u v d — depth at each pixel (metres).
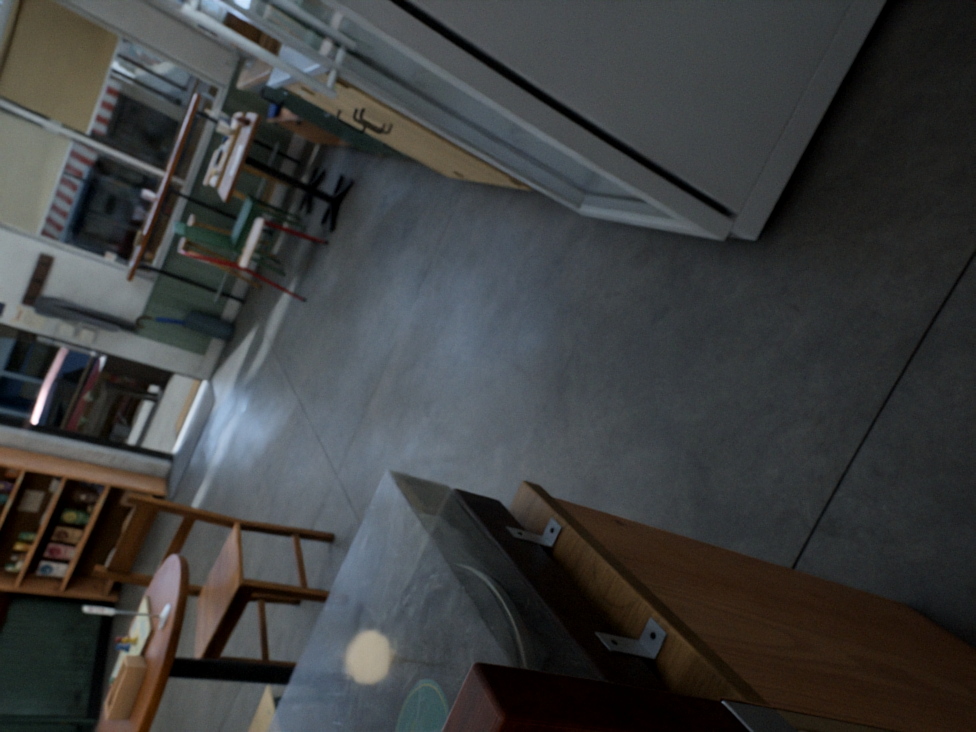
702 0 1.380
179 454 7.314
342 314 4.226
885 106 1.497
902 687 0.728
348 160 5.321
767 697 0.547
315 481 3.667
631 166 1.427
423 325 3.139
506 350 2.449
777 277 1.569
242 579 2.667
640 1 1.331
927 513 1.176
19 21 6.041
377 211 4.290
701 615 0.656
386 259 3.863
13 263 6.421
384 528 2.807
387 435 3.081
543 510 0.761
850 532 1.264
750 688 0.532
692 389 1.665
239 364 6.332
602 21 1.312
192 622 4.734
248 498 4.629
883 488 1.242
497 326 2.559
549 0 1.262
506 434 2.275
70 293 6.649
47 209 6.455
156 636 2.168
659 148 1.440
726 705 0.354
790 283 1.536
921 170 1.382
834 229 1.492
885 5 1.588
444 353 2.863
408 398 3.020
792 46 1.492
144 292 6.876
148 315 6.945
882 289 1.362
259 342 5.934
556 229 2.428
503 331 2.510
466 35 1.223
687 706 0.332
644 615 0.603
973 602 1.093
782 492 1.391
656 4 1.345
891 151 1.448
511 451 2.219
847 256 1.446
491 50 1.247
